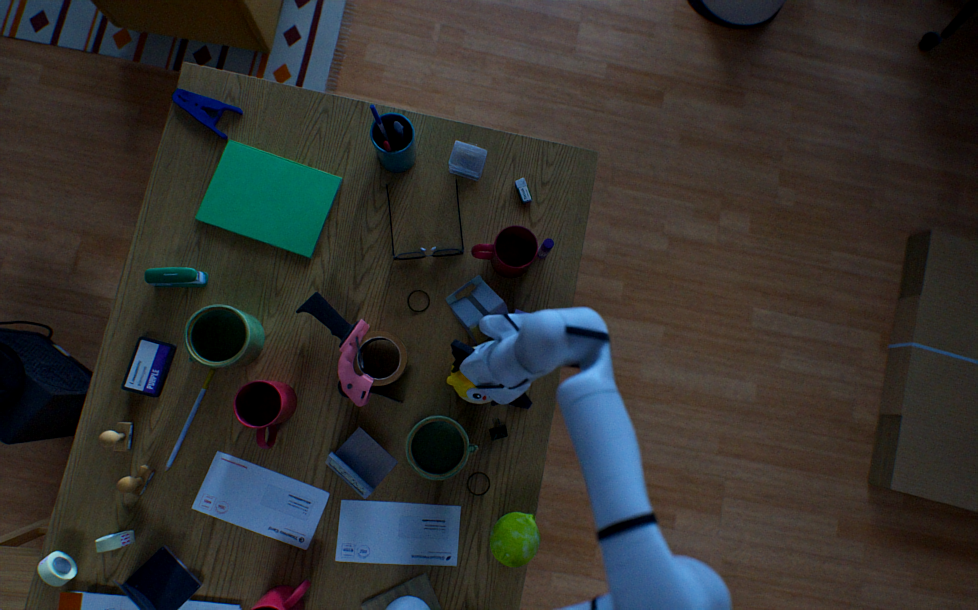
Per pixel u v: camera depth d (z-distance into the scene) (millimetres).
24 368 1430
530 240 1065
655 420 1852
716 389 1881
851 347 1937
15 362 1411
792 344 1922
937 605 1849
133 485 958
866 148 2037
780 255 1959
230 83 1122
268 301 1074
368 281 1094
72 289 1759
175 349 1043
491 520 1056
